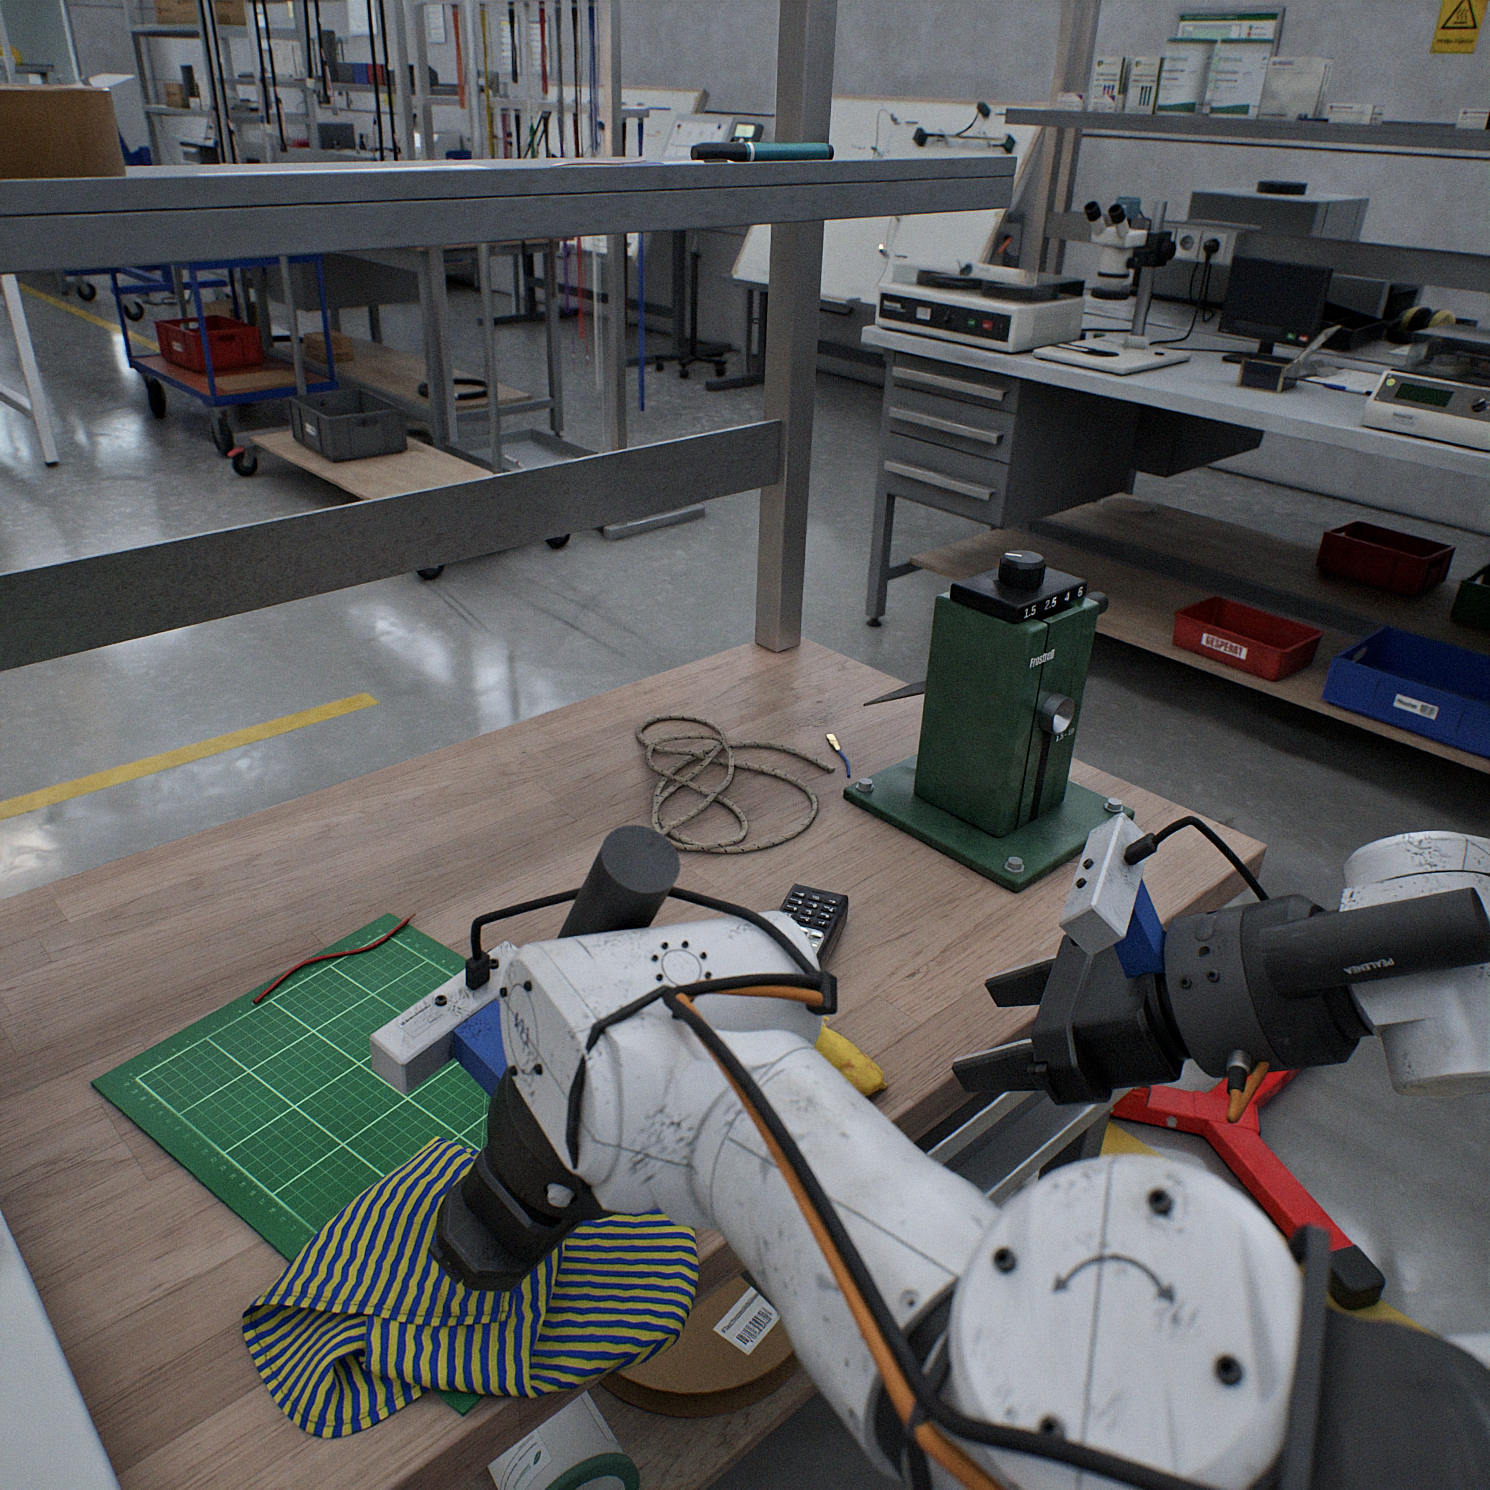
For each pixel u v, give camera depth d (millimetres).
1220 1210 264
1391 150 4565
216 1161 742
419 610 3771
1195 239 3255
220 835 1061
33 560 4052
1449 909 549
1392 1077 590
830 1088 399
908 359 3315
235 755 2950
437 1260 595
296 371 4918
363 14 9434
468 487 1081
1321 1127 1985
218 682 3294
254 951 924
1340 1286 1683
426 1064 591
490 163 968
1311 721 3273
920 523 4655
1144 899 665
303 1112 779
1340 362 3097
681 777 1171
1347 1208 1842
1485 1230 1813
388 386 5531
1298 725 3250
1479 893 589
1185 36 4983
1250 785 2961
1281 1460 234
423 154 4609
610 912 509
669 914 979
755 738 1244
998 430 3167
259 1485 577
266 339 6196
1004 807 1053
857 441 5690
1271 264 2955
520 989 474
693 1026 395
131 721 3087
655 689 1337
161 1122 769
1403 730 2801
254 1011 861
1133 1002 661
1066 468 3363
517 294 8161
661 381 6690
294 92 10619
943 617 1037
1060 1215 282
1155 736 3172
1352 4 4517
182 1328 647
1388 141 2664
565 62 7867
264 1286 671
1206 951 644
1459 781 3007
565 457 5156
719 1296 1398
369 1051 829
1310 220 3503
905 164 926
